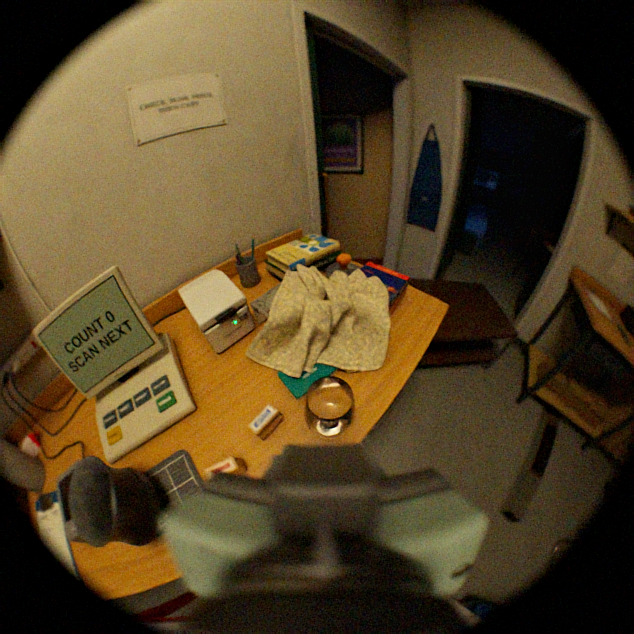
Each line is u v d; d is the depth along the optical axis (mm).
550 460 489
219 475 68
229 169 536
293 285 474
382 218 2012
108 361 294
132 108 215
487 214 5112
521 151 2962
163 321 571
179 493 216
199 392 381
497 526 385
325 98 1183
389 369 394
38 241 182
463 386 1143
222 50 241
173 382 359
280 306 412
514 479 551
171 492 214
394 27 381
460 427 939
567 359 524
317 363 401
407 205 1569
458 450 836
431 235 1553
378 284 461
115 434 253
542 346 1032
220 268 669
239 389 386
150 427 289
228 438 308
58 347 200
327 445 71
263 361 425
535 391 761
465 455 798
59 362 203
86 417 290
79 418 281
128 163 306
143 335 343
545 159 1428
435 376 1249
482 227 3803
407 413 1092
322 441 301
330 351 424
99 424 255
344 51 797
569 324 750
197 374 416
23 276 164
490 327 972
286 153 639
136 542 97
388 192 1804
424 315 498
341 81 1039
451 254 2178
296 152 664
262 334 395
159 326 553
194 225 555
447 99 721
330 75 1004
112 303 281
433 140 1034
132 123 244
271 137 561
